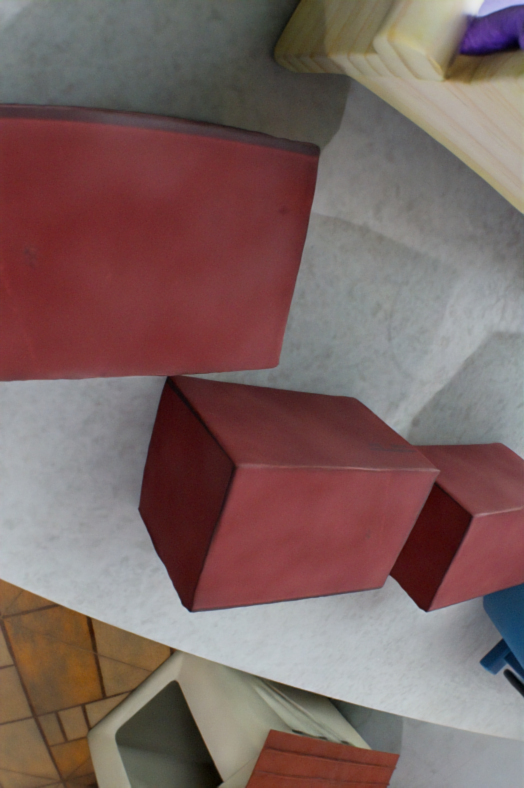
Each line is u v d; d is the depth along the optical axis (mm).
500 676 489
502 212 214
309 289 187
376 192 181
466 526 213
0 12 100
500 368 260
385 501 178
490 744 1400
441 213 199
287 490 153
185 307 113
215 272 112
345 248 186
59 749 1292
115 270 101
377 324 209
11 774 1248
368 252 192
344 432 185
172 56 129
